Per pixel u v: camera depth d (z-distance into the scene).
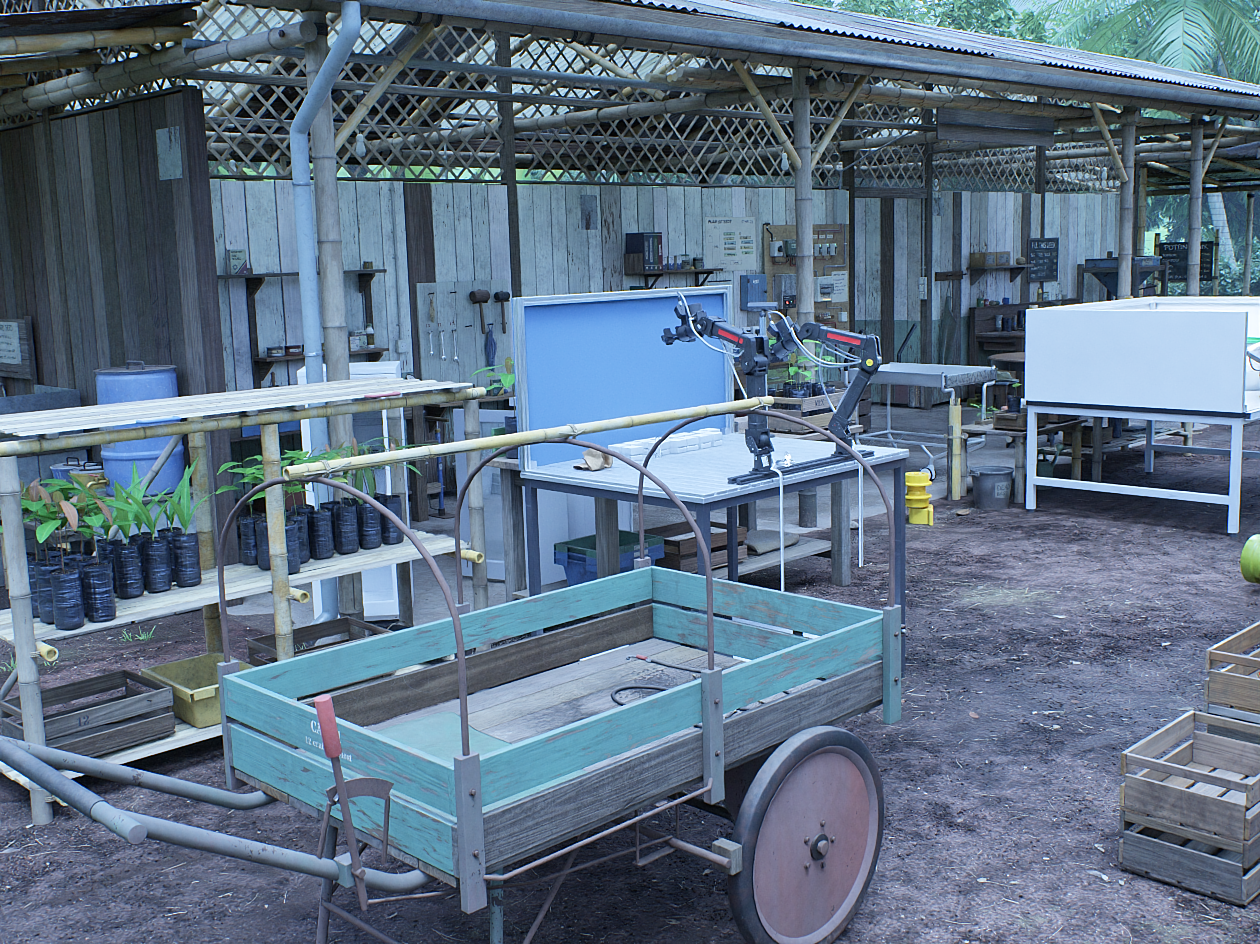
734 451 5.281
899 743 4.624
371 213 8.992
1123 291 10.871
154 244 6.787
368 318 9.035
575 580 6.015
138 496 4.675
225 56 5.893
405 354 9.285
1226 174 20.229
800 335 4.914
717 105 8.446
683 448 5.293
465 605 3.626
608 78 7.780
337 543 5.212
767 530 6.924
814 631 3.677
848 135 12.528
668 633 4.082
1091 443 9.680
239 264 8.261
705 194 11.241
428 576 7.267
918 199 13.593
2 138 7.980
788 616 3.736
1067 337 8.130
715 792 3.024
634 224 10.699
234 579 4.851
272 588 4.696
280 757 2.992
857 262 14.217
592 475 4.820
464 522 7.112
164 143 6.564
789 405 6.604
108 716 4.409
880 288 14.059
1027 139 9.521
